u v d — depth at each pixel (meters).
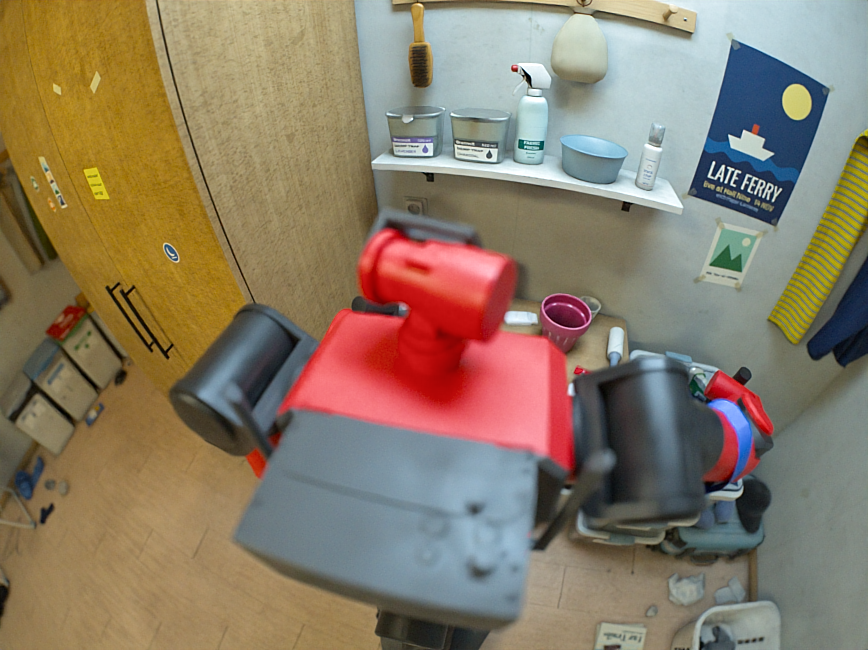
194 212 0.488
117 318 0.948
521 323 1.084
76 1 0.209
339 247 0.913
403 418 0.286
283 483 0.240
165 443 1.681
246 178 0.542
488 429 0.277
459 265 0.247
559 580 1.244
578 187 0.707
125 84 0.329
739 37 0.445
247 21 0.404
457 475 0.247
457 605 0.180
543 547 0.305
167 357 0.884
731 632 0.928
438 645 0.433
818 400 1.005
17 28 0.208
